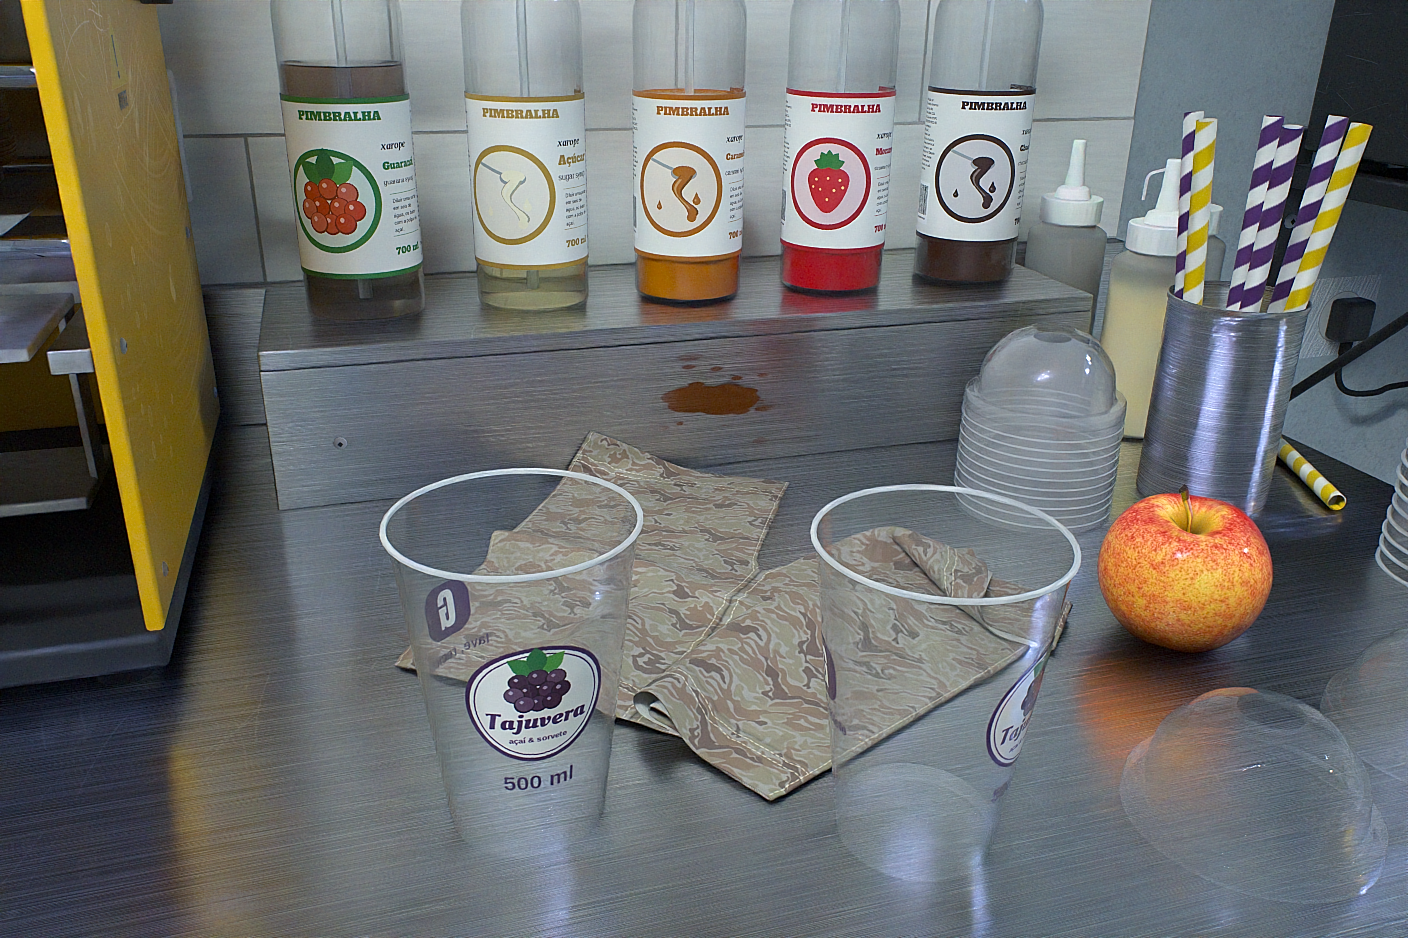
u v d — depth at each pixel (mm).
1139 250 804
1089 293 830
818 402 792
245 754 486
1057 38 932
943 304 795
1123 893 420
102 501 644
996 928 403
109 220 491
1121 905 414
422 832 443
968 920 406
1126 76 963
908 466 789
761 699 523
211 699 523
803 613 563
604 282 838
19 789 464
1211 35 975
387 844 437
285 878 420
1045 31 927
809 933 399
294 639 571
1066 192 896
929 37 900
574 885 418
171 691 528
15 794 461
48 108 433
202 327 731
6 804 455
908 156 931
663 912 407
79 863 426
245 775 473
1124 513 575
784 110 886
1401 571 657
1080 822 455
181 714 512
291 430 691
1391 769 490
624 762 485
